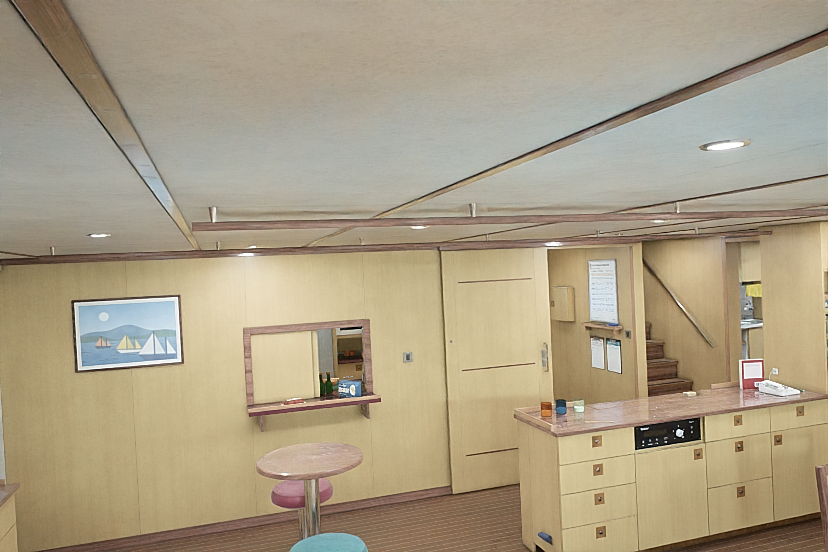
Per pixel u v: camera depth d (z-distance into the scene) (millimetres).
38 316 4182
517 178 1510
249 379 4586
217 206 1787
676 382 6388
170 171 1189
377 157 1147
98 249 3594
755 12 547
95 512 4288
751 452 4031
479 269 5107
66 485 4234
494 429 5151
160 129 861
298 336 4712
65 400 4231
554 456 3651
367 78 680
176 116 798
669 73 714
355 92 730
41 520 4189
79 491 4258
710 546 3933
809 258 4319
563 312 6705
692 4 523
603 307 6146
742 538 4023
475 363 5098
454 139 1021
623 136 1063
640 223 3592
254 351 4614
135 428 4364
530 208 2318
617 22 555
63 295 4227
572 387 6783
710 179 1709
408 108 813
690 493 3885
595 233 4562
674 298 6532
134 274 4360
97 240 2886
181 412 4455
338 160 1159
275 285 4653
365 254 4860
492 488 5152
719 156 1324
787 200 2508
